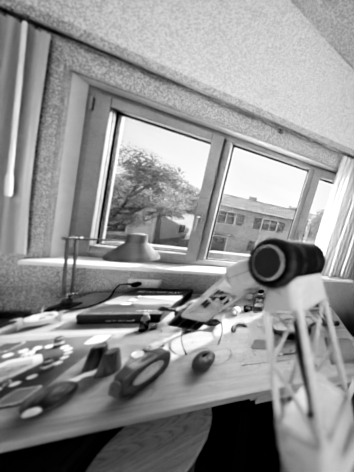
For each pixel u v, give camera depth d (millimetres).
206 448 698
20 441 308
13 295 725
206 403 425
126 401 397
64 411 359
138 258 568
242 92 850
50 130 660
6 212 629
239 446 723
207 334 663
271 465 684
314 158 1055
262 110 898
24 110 599
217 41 774
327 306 272
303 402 229
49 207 706
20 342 489
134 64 662
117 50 675
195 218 903
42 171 677
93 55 656
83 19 629
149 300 752
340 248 1215
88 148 741
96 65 665
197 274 964
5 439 306
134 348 541
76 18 624
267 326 239
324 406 218
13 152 583
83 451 630
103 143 754
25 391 379
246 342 659
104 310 634
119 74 691
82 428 339
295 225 1184
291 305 216
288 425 198
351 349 724
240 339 669
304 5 830
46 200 697
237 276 301
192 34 740
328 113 1022
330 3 786
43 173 679
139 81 715
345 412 211
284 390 509
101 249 832
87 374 439
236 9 772
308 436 182
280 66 882
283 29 852
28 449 611
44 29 578
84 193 767
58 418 346
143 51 700
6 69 562
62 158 698
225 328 718
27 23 539
